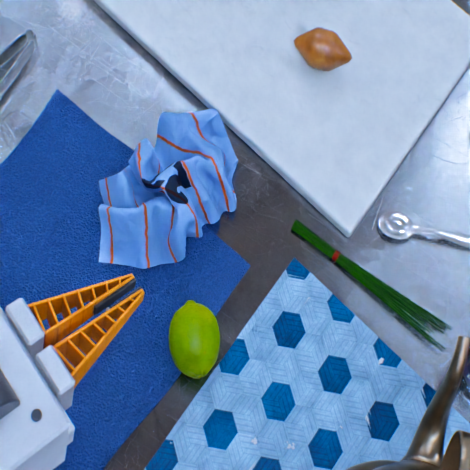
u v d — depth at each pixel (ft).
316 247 3.512
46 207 3.503
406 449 3.277
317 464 3.242
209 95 3.644
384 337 3.410
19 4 3.786
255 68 3.695
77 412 3.259
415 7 3.827
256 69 3.694
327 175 3.558
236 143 3.638
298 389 3.325
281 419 3.287
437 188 3.620
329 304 3.436
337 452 3.260
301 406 3.306
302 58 3.721
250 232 3.518
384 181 3.564
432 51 3.763
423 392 3.347
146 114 3.657
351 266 3.468
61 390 1.755
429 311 3.453
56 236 3.468
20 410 1.691
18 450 1.656
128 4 3.758
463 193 3.619
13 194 3.511
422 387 3.353
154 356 3.338
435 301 3.467
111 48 3.745
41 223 3.481
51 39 3.743
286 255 3.495
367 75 3.711
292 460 3.242
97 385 3.293
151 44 3.704
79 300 1.878
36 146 3.581
